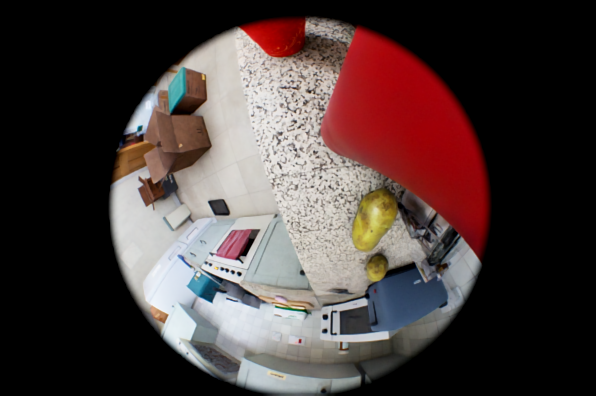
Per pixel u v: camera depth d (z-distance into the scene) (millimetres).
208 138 858
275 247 811
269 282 549
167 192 1065
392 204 90
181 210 1421
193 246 964
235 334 492
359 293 381
